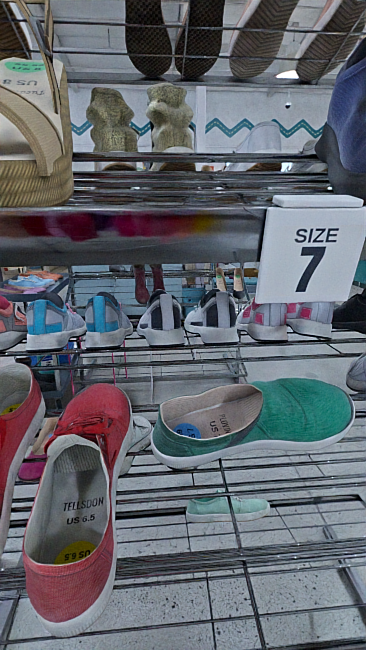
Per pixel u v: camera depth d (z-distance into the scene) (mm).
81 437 280
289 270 134
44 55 204
